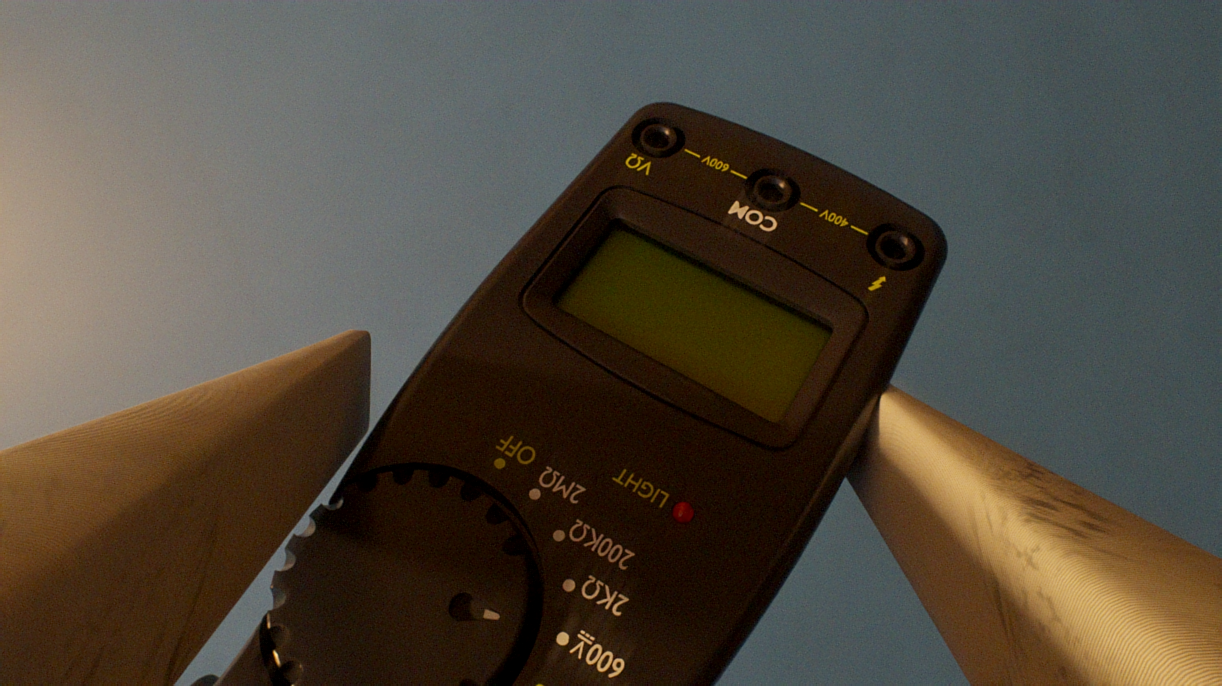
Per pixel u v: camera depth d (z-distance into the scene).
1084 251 0.444
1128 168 0.442
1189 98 0.439
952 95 0.442
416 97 0.447
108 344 0.456
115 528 0.067
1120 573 0.072
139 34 0.448
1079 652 0.071
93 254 0.454
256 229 0.452
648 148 0.150
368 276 0.452
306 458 0.110
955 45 0.441
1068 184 0.443
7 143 0.452
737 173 0.147
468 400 0.126
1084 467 0.449
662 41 0.443
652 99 0.445
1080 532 0.081
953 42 0.441
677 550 0.115
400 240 0.451
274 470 0.099
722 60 0.443
